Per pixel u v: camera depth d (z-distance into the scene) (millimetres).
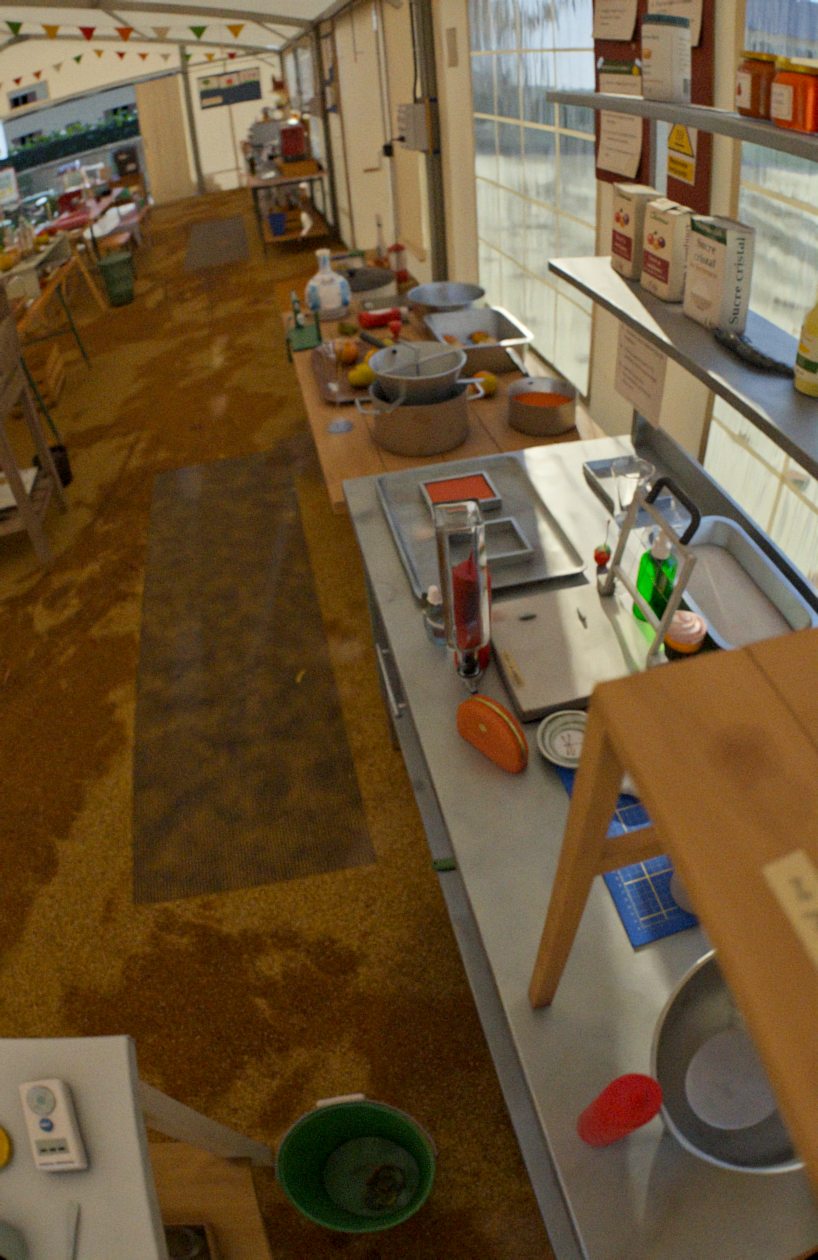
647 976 720
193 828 1887
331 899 1716
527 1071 656
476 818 896
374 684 2235
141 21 6110
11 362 2493
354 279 2800
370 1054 1420
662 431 1457
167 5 4621
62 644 2468
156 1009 1505
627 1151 571
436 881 1736
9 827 1897
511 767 933
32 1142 560
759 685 370
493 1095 1329
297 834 1861
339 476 1681
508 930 781
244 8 4853
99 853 1834
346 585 2590
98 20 5968
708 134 1121
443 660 1101
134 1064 687
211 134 9445
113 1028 1462
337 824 1877
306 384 2085
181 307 5265
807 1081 214
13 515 2726
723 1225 483
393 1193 1161
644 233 1047
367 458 1733
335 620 2459
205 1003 1519
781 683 369
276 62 8844
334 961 1594
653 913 773
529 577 1227
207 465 3310
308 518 2916
